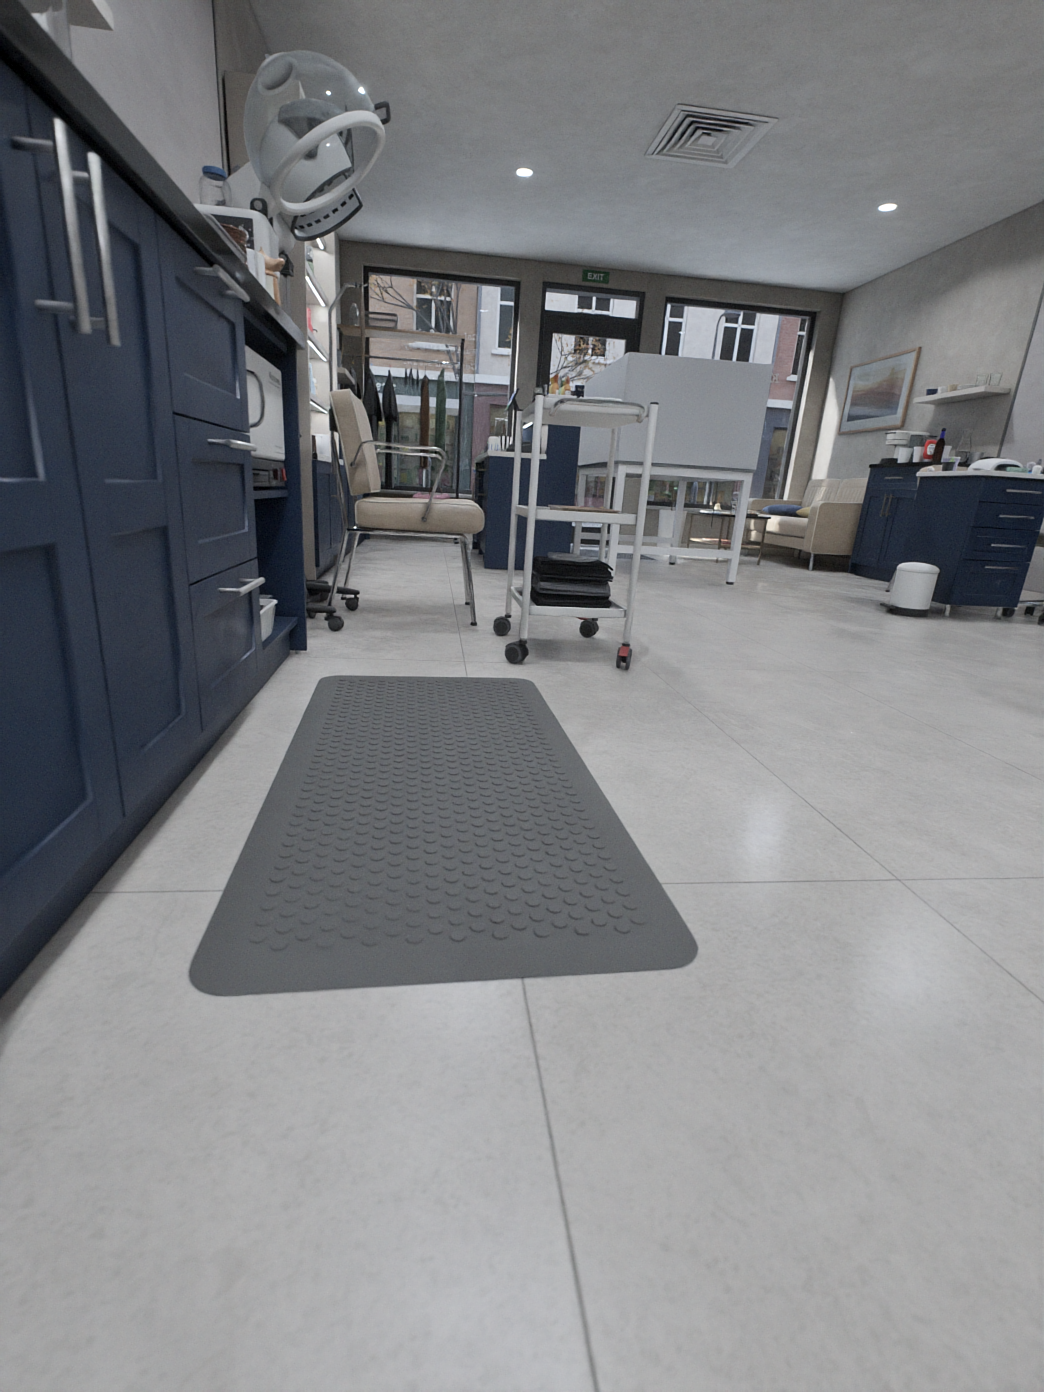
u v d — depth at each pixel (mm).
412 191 4726
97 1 1225
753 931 831
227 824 1007
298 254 2781
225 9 2605
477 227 5308
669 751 1407
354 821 1025
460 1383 396
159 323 880
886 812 1184
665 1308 438
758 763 1372
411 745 1331
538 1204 498
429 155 4194
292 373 1757
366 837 981
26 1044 607
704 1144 552
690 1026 675
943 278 5122
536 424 1820
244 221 1793
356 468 2331
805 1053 650
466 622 2616
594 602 2044
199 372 1052
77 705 699
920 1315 443
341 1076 594
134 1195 487
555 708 1641
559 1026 665
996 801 1258
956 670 2312
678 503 5275
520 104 3578
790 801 1204
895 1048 663
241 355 1256
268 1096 571
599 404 1772
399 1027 651
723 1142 555
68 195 584
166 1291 431
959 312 4958
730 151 3904
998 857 1050
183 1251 454
